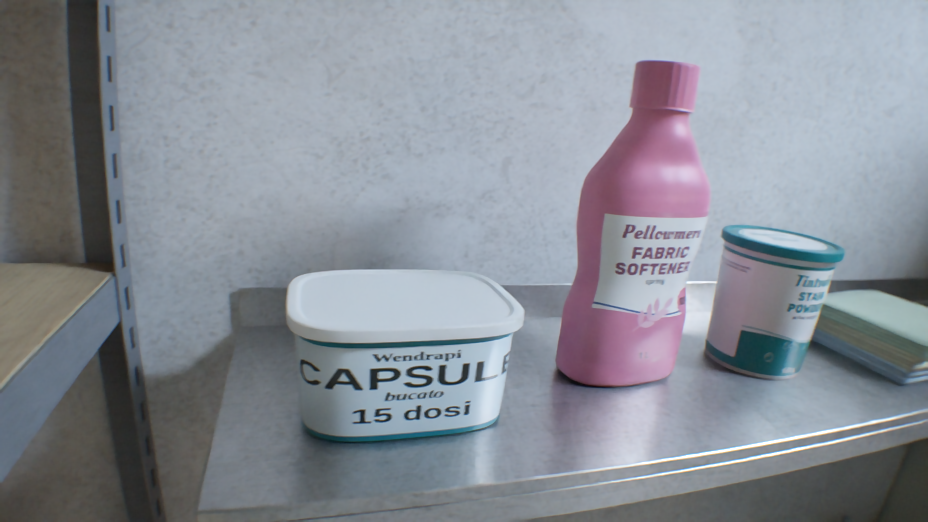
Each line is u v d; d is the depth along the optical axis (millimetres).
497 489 324
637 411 415
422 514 315
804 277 447
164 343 501
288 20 444
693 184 410
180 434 533
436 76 491
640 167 397
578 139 547
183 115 446
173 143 450
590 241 419
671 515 771
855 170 662
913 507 888
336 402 337
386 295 384
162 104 438
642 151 397
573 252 587
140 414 469
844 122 633
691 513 783
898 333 492
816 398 451
